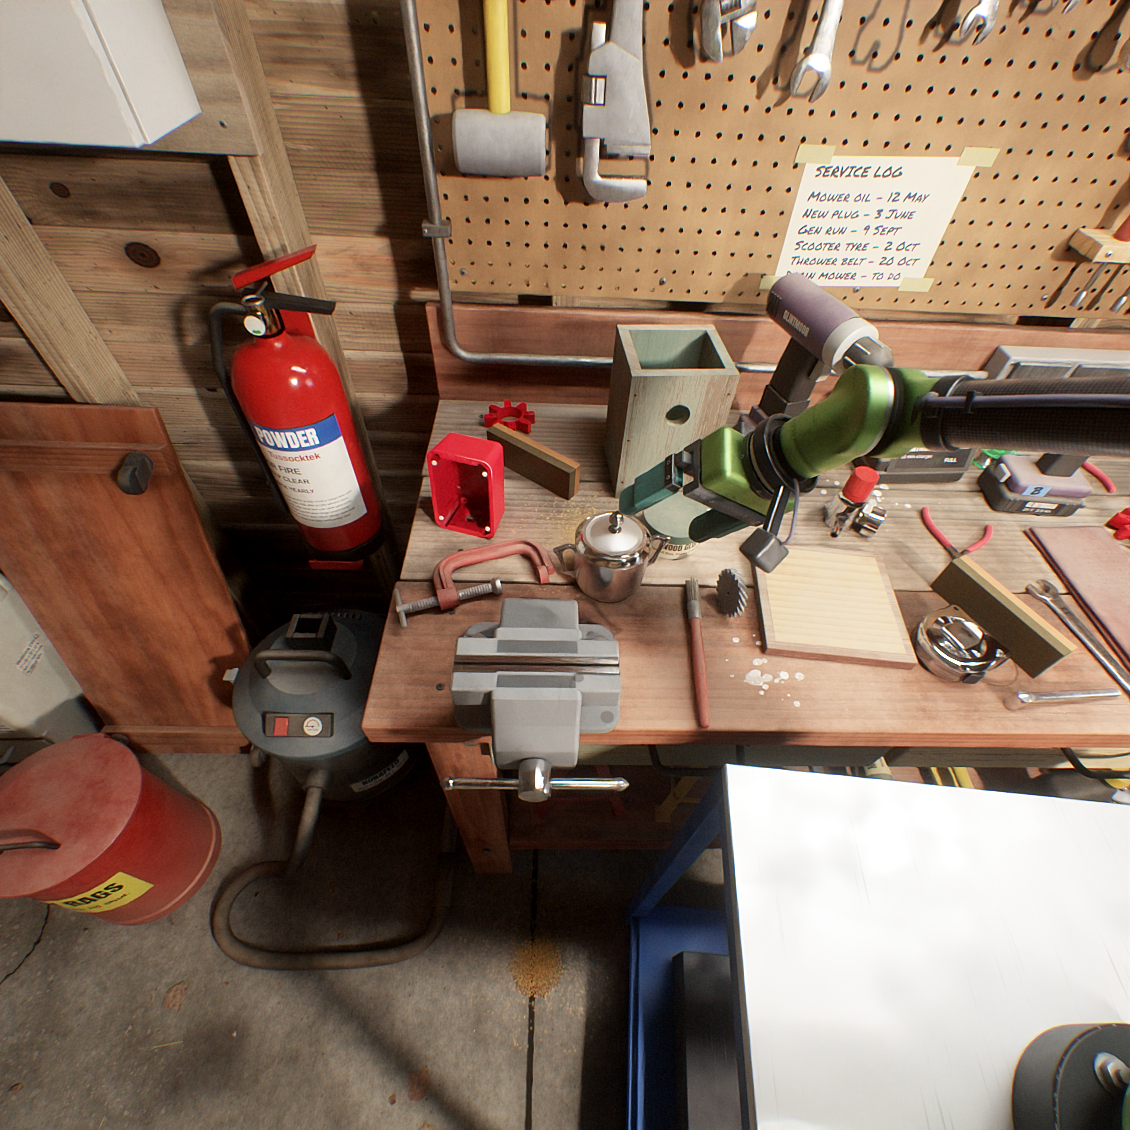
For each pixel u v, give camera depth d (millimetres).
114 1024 1108
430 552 720
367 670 1104
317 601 1557
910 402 366
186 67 615
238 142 667
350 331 966
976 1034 447
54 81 511
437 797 1410
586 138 620
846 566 717
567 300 835
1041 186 707
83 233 841
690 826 702
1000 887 515
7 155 766
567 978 1188
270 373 754
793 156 680
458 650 484
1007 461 808
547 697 460
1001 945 486
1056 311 830
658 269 779
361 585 1506
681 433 721
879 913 498
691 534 602
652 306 940
